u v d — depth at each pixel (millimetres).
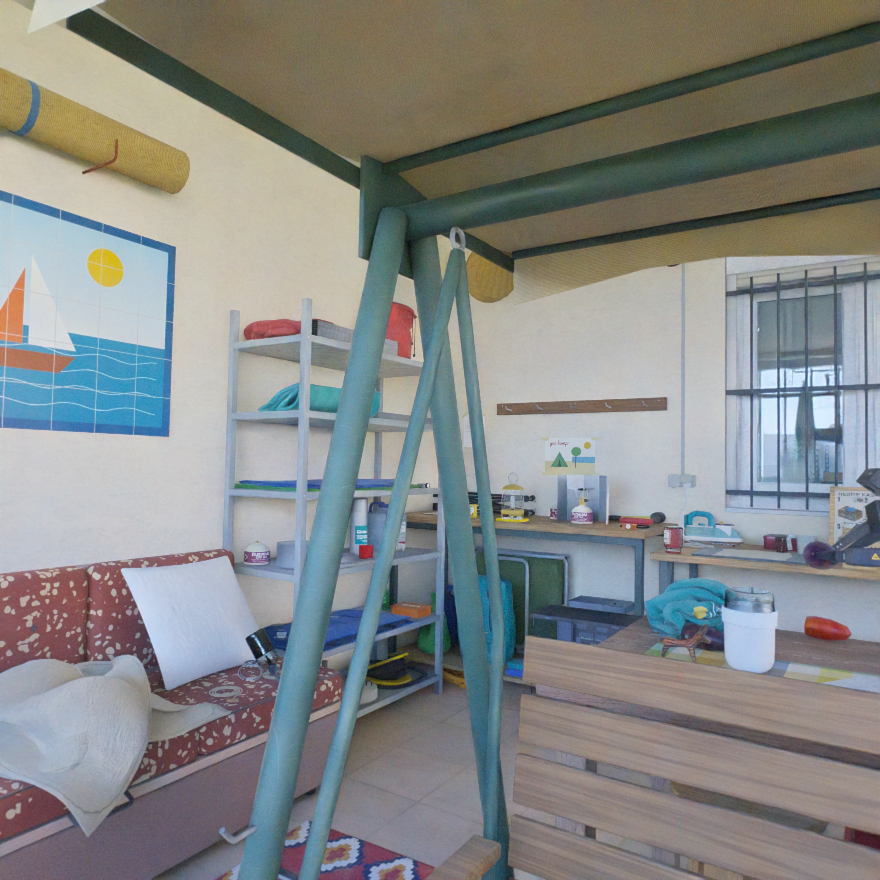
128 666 1997
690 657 1451
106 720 1677
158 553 2602
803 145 611
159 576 2350
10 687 1733
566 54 602
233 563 2729
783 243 974
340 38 580
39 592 2093
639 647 1528
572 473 3811
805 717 751
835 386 3137
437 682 3424
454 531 950
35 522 2223
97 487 2401
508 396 4055
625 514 3639
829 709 741
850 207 926
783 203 955
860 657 1480
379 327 788
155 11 566
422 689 3492
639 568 3014
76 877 1611
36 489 2227
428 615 3409
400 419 3218
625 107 684
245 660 2411
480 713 999
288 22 564
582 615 2872
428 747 2773
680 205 949
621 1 531
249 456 2982
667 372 3553
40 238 2236
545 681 917
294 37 583
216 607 2412
